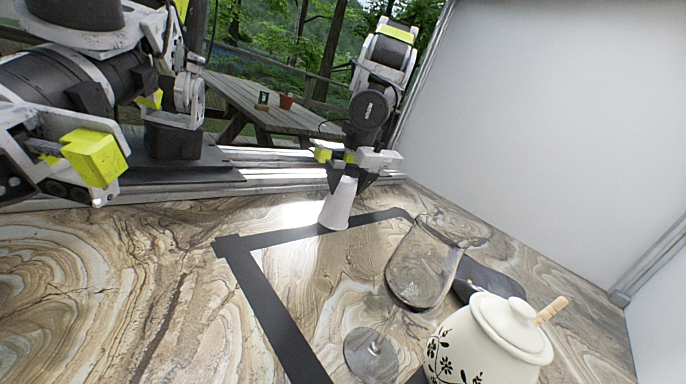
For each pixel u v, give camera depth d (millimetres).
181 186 423
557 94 698
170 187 413
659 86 573
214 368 231
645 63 586
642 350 428
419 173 1005
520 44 752
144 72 232
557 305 251
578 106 669
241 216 449
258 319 286
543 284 576
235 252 366
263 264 363
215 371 229
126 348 224
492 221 827
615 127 624
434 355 279
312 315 313
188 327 255
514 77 767
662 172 576
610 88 627
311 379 248
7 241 276
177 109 409
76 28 180
